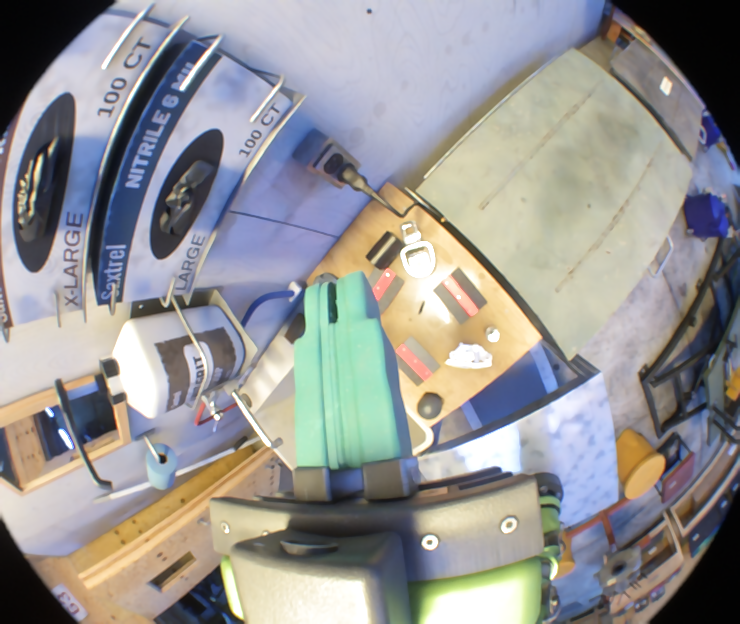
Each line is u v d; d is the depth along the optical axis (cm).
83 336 19.6
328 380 7.7
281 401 107.1
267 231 39.1
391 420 6.5
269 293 51.9
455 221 47.7
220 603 325.3
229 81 10.0
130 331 23.1
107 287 14.5
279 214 37.8
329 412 7.2
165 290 21.7
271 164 27.9
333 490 6.1
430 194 48.4
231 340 35.7
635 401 92.8
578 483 44.8
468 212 46.2
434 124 42.9
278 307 65.8
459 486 6.1
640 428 90.5
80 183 6.7
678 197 18.6
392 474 5.7
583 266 38.1
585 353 108.1
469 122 49.9
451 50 23.1
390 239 49.3
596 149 29.3
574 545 116.2
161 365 24.2
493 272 62.4
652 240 27.6
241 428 161.8
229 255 36.4
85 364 21.9
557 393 48.5
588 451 43.2
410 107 33.9
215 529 5.3
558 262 40.5
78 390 16.0
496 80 36.4
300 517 5.0
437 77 29.0
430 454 62.6
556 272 41.1
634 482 65.8
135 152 9.1
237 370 38.7
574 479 45.4
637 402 92.0
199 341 30.8
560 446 46.8
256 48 11.9
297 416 7.4
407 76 26.2
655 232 26.5
